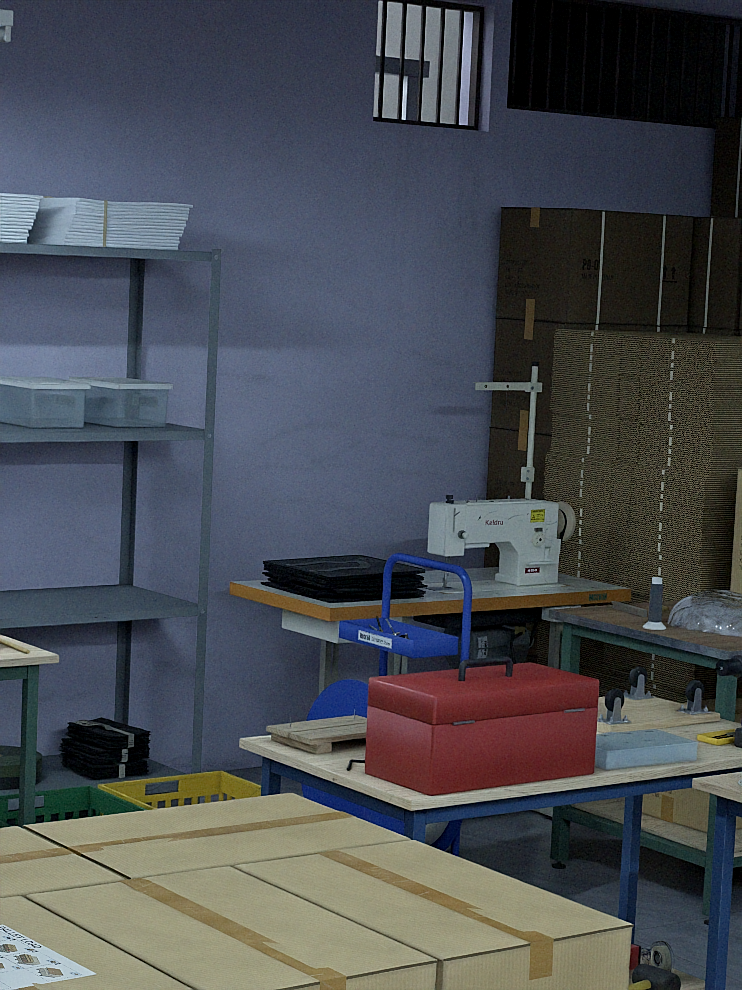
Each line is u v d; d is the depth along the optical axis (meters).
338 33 7.850
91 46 7.297
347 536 8.110
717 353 7.296
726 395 7.338
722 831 4.501
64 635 7.477
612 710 4.935
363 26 7.908
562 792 4.487
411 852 4.081
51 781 7.127
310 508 8.001
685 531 7.417
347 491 8.088
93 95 7.321
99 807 6.288
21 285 7.245
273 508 7.909
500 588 7.294
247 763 7.963
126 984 3.279
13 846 3.999
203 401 7.693
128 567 7.590
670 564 7.482
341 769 4.448
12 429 6.832
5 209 6.714
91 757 7.180
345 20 7.861
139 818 4.235
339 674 8.156
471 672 4.504
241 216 7.701
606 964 3.673
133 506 7.554
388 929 3.608
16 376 7.270
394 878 3.904
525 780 4.399
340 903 3.741
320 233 7.898
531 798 4.440
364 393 8.084
